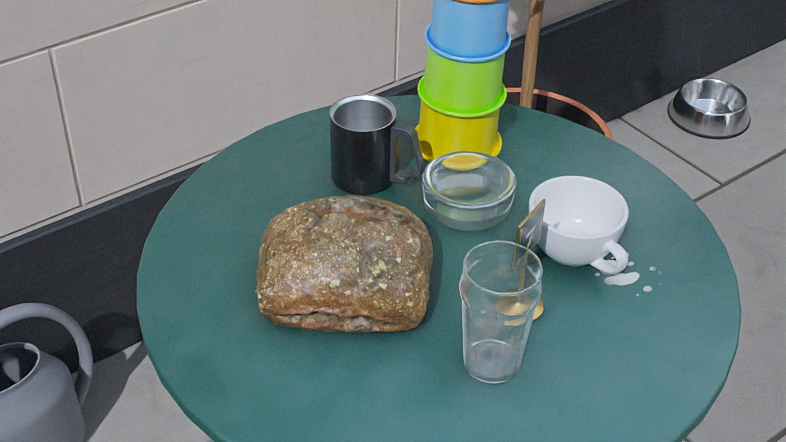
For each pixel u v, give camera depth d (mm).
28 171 1671
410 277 1015
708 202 2344
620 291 1088
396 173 1195
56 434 1730
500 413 967
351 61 1965
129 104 1720
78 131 1688
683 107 2536
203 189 1196
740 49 2752
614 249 1066
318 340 1029
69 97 1646
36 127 1639
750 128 2558
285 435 943
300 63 1893
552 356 1020
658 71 2575
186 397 973
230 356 1011
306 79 1922
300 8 1828
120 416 1868
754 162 2457
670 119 2579
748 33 2735
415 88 2087
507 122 1305
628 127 2551
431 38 1168
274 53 1845
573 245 1069
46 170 1690
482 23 1124
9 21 1521
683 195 1206
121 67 1674
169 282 1084
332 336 1033
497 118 1229
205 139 1853
